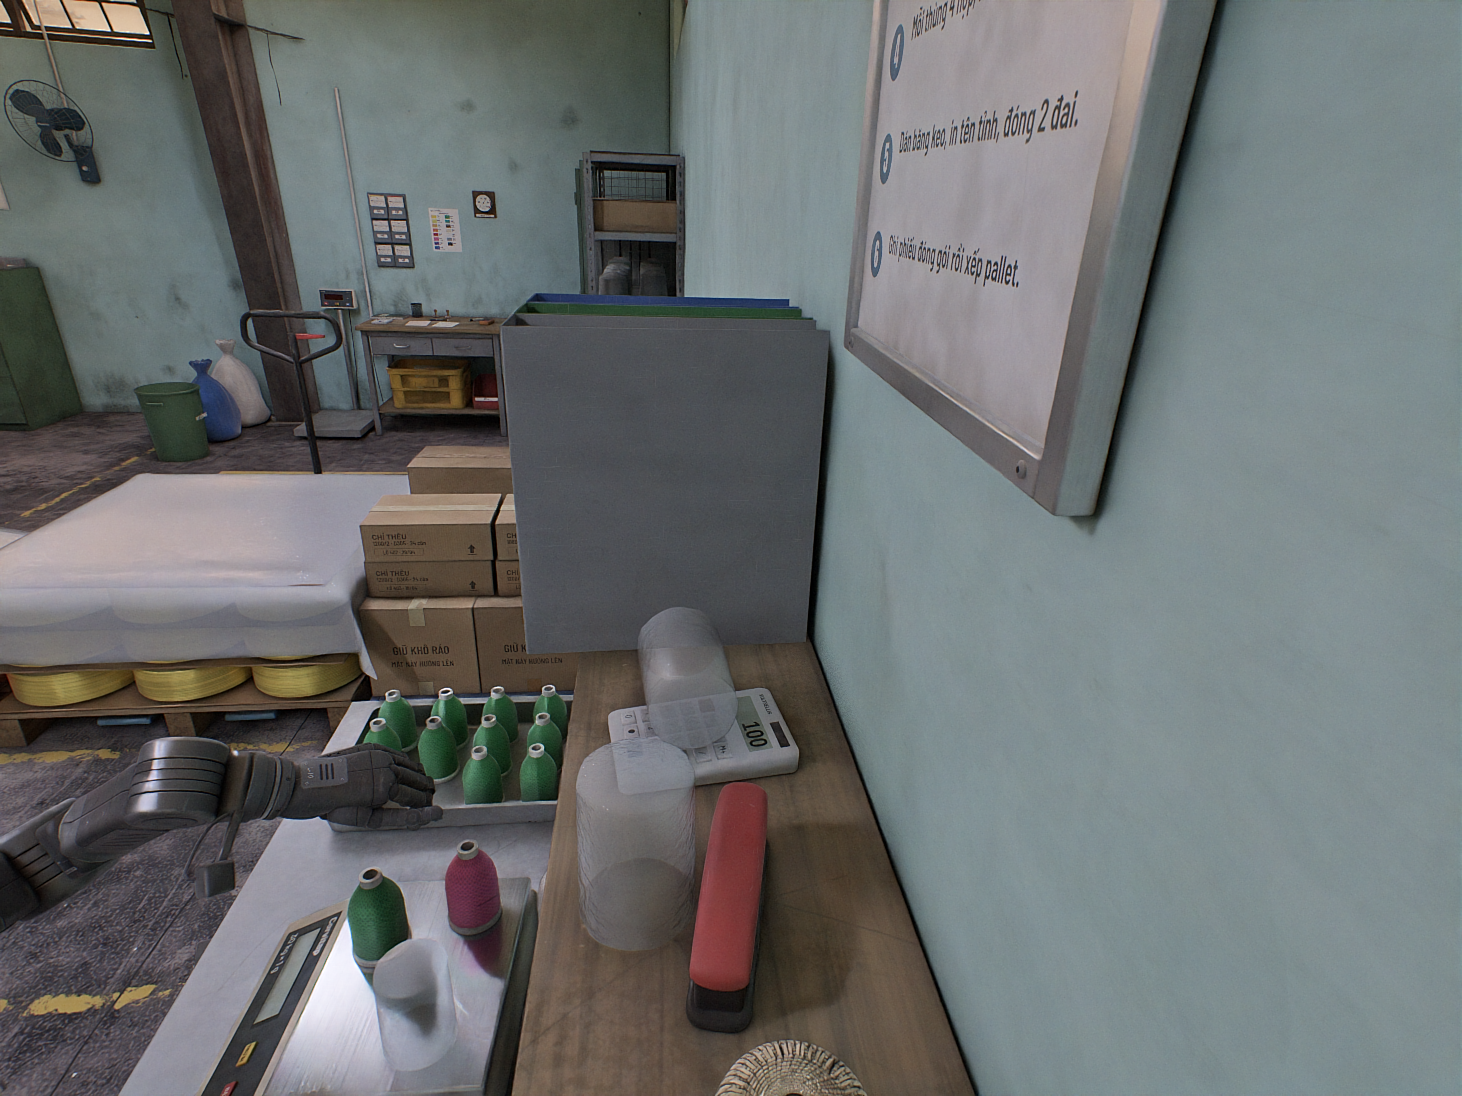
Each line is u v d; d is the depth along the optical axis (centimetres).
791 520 79.4
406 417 665.9
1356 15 20.1
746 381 73.3
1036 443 33.0
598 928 51.6
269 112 577.8
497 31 571.0
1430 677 18.2
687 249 357.8
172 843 237.2
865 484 64.5
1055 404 30.2
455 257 625.3
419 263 624.7
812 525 79.9
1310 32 21.4
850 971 49.4
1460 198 17.6
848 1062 44.4
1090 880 32.0
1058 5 31.2
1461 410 17.5
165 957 203.5
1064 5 30.8
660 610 81.4
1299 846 21.8
